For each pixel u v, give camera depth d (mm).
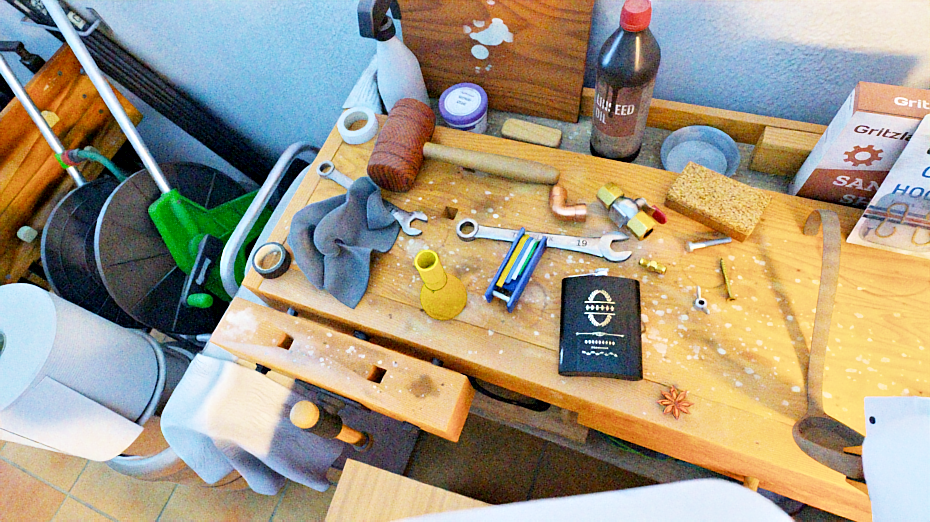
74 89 1264
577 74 764
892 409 374
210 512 1461
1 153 1159
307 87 1132
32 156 1218
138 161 1526
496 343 642
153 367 984
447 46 815
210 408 789
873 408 397
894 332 575
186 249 1089
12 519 1544
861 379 560
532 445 1404
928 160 541
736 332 602
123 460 1066
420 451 1445
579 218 682
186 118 1361
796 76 695
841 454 459
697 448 602
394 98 799
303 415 635
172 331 1092
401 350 736
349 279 706
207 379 813
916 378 552
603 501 177
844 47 637
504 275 648
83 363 830
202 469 873
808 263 624
